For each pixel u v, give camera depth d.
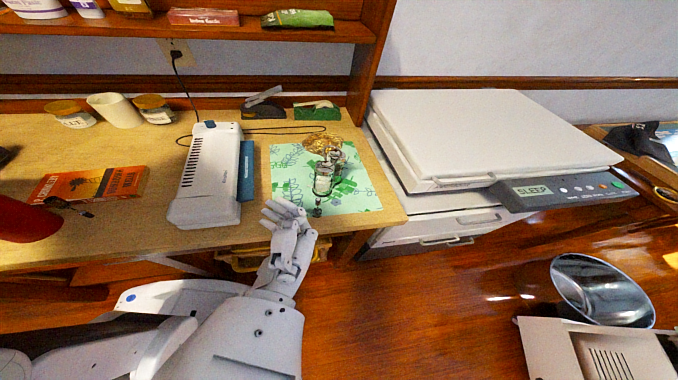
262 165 0.586
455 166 0.502
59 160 0.546
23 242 0.402
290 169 0.579
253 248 0.532
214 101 0.711
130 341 0.423
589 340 0.782
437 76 0.789
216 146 0.520
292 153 0.621
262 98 0.657
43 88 0.622
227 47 0.610
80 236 0.424
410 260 1.315
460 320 1.122
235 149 0.535
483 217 0.750
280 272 0.231
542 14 0.657
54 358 0.298
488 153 0.544
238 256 0.808
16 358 0.231
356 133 0.712
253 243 0.596
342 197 0.531
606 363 0.720
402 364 0.988
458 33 0.670
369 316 1.104
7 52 0.547
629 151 0.952
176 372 0.139
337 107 0.744
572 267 1.257
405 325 1.090
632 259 1.429
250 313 0.184
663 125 1.141
